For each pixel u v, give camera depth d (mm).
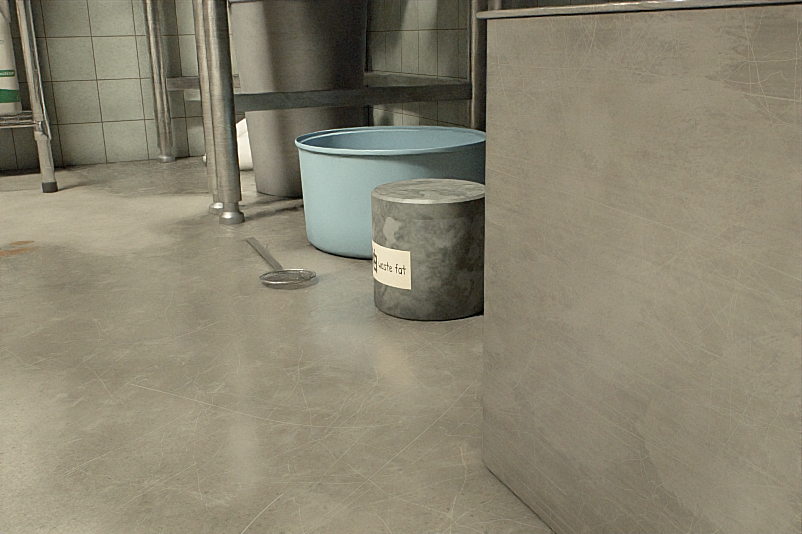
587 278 413
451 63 1725
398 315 850
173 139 2016
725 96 313
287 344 785
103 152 1957
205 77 1306
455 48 1700
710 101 321
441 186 876
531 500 497
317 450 583
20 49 1829
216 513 509
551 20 413
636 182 368
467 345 774
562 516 466
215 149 1269
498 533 483
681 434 362
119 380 710
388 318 852
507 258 486
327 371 720
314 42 1409
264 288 961
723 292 328
